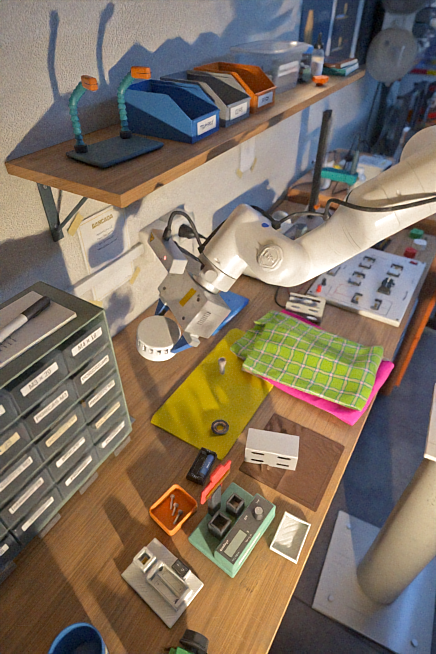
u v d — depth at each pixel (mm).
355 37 1879
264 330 1052
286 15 1293
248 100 867
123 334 1106
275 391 955
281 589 648
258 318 1157
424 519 1024
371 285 1250
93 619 619
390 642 1316
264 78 947
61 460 690
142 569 647
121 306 1091
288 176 1772
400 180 538
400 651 1299
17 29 630
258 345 1022
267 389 955
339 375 936
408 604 1395
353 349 1020
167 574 658
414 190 532
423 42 1915
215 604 633
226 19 1048
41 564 676
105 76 796
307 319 1144
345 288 1239
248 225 627
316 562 1507
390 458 1829
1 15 604
